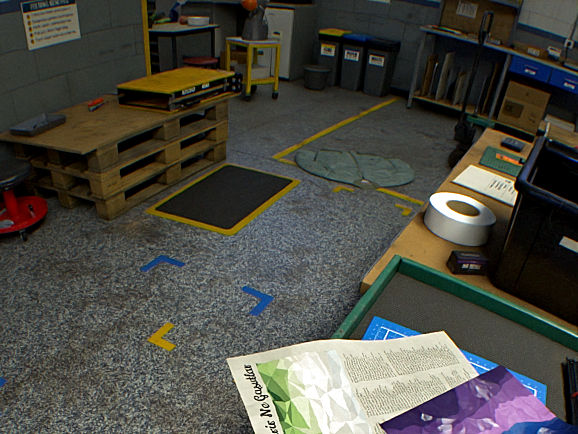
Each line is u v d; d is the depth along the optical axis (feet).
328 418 1.484
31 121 7.184
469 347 1.801
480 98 13.819
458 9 11.787
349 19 13.920
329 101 13.712
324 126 11.727
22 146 7.301
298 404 1.469
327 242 7.484
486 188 3.643
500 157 4.312
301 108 12.855
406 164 9.926
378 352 1.712
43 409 4.997
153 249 7.099
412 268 2.050
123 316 6.033
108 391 5.205
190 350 5.678
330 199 8.571
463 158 4.156
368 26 13.815
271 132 11.075
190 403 5.155
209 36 15.347
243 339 5.848
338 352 1.634
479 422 1.539
